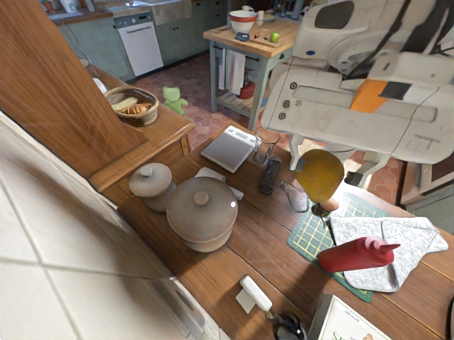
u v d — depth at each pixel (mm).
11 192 113
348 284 406
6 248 74
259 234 476
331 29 162
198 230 298
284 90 194
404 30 141
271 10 2100
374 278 411
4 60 309
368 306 383
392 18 142
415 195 1331
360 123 181
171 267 423
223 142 667
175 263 428
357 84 167
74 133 460
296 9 1908
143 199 430
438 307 384
